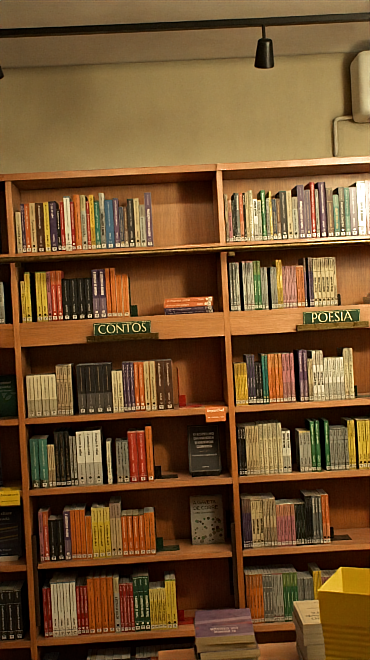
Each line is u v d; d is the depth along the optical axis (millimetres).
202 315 4067
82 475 4089
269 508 4120
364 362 4379
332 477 4098
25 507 4053
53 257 3966
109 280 4084
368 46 4277
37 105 4322
